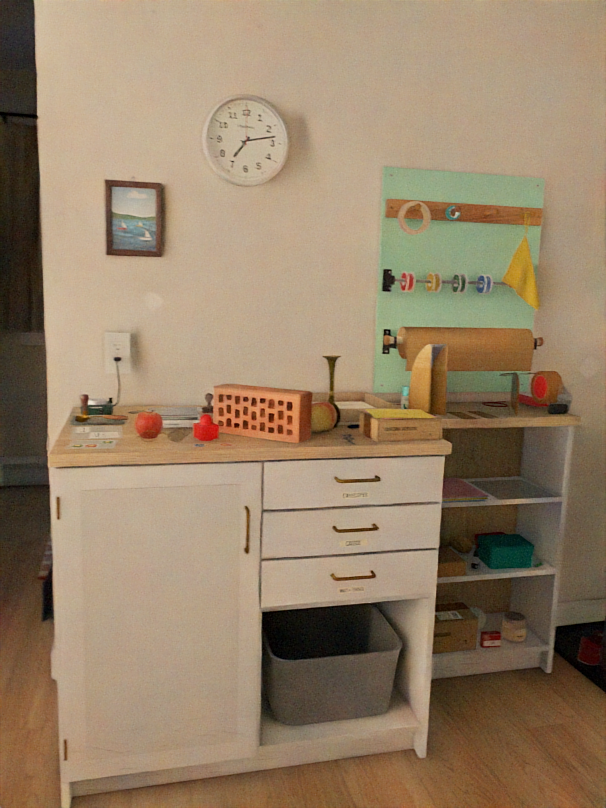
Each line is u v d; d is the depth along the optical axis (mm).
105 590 1491
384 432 1609
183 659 1560
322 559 1604
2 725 1868
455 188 2135
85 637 1497
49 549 3105
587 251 2295
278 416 1591
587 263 2303
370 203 2093
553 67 2162
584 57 2182
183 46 1896
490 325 2239
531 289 2173
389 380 2186
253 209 2013
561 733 1899
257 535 1556
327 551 1603
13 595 2656
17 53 3497
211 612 1558
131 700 1546
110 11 1840
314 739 1697
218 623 1566
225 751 1624
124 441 1545
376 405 2067
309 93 1997
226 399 1648
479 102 2123
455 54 2081
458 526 2314
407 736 1808
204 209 1980
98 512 1460
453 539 2252
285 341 2100
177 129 1928
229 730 1616
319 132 2022
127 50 1865
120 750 1559
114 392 2003
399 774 1719
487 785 1688
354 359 2162
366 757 1779
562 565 2476
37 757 1745
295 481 1556
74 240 1910
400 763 1759
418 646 1780
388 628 1871
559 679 2170
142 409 1964
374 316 2155
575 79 2186
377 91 2043
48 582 2266
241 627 1583
